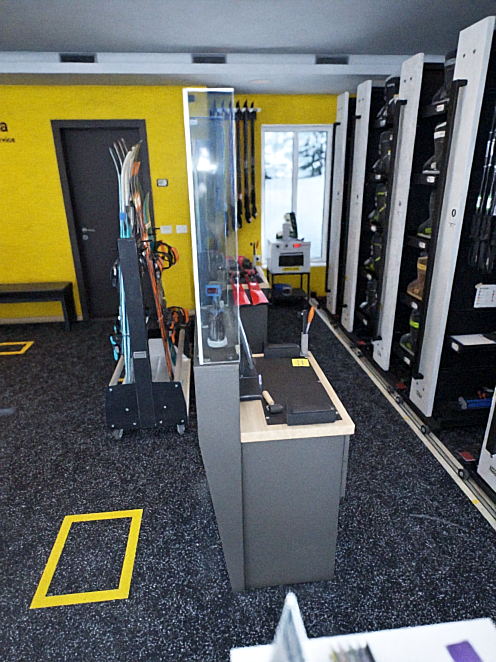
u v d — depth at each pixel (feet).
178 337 11.886
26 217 15.194
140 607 5.702
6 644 5.282
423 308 8.871
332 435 5.157
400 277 11.064
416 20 9.975
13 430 9.659
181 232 15.922
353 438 9.178
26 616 5.611
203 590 5.919
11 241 15.428
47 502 7.540
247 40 11.318
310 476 5.345
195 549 6.559
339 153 14.282
